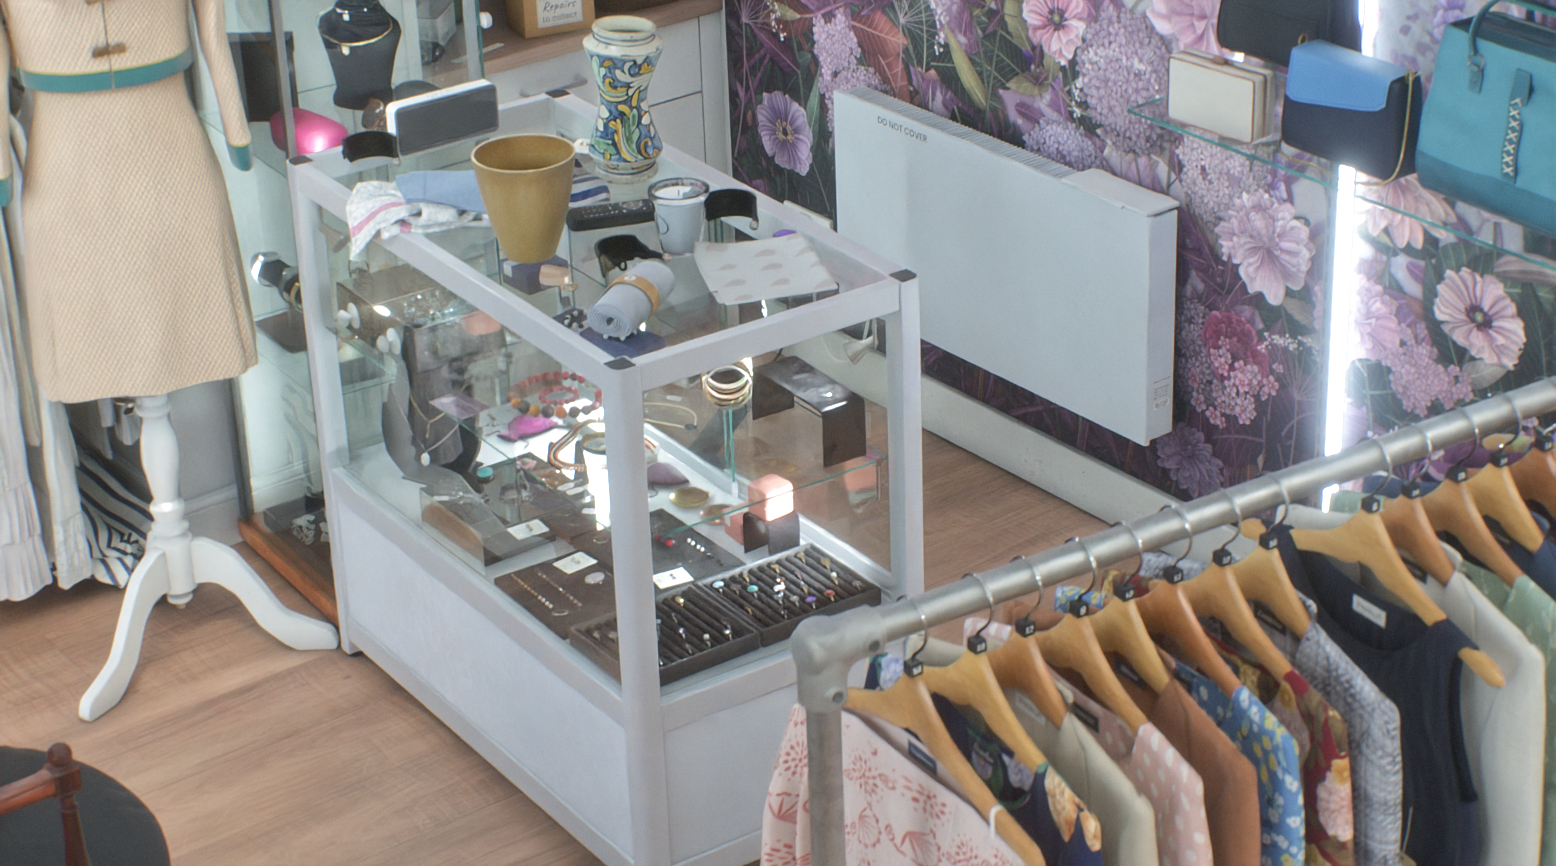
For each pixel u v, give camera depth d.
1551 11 3.986
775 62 5.953
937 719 2.898
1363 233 4.808
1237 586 3.074
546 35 5.858
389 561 4.937
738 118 6.114
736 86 6.086
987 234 5.431
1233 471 5.229
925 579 5.369
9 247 5.143
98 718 5.052
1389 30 4.635
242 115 4.798
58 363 4.869
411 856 4.658
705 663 4.405
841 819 2.913
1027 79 5.356
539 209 4.346
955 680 2.987
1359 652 3.239
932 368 5.840
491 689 4.734
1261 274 5.025
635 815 4.403
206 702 5.085
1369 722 3.026
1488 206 4.262
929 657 3.133
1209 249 5.108
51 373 4.881
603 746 4.448
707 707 4.379
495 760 4.787
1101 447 5.499
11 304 5.137
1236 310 5.100
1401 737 3.218
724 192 4.532
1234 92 4.541
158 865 3.942
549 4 5.833
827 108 5.861
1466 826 3.152
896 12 5.598
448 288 4.442
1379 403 4.894
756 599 4.548
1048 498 5.624
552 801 4.646
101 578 5.414
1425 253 4.714
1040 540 5.481
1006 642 3.000
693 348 4.133
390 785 4.838
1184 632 3.051
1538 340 4.581
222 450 5.516
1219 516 3.033
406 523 4.849
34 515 5.234
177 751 4.952
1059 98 5.302
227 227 4.885
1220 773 2.948
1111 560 2.976
